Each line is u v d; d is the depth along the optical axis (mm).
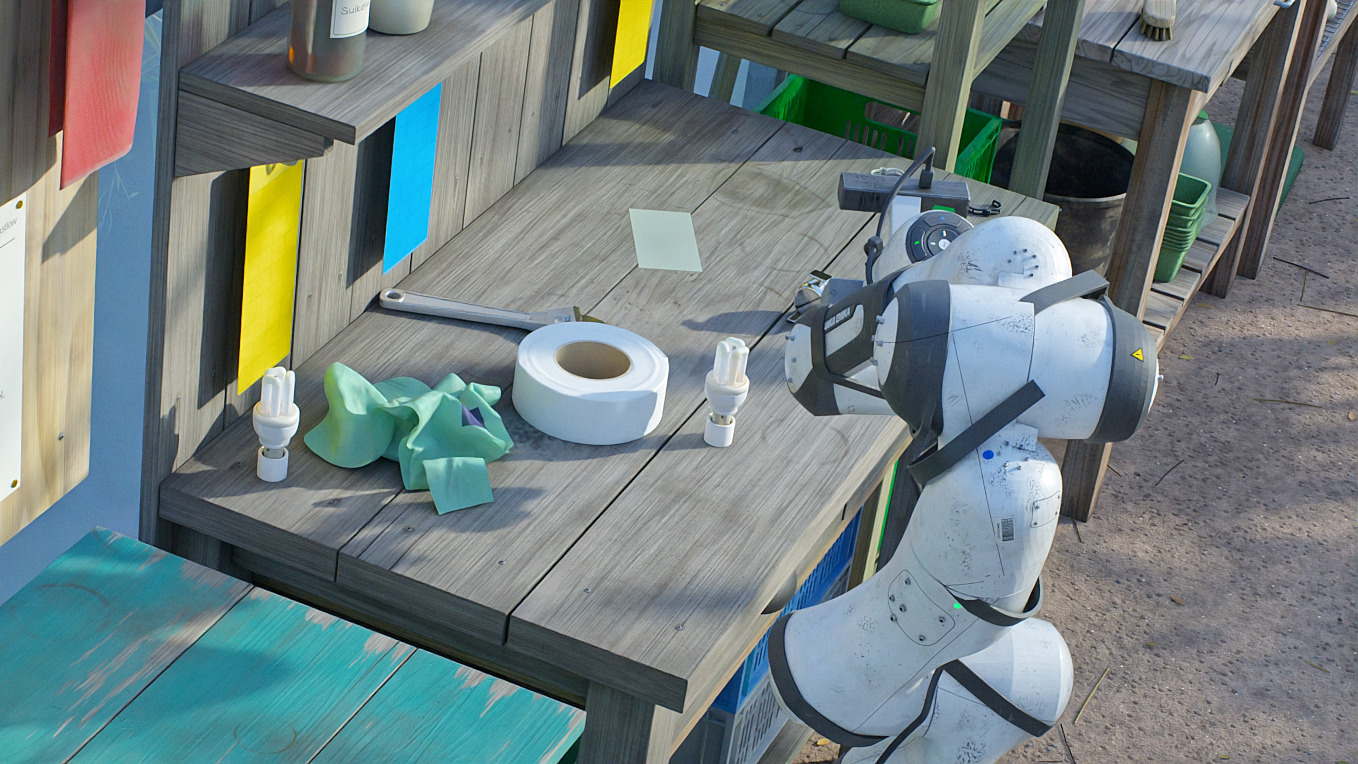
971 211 3559
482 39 2758
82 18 2352
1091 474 4614
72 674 2567
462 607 2750
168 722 2530
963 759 2460
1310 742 4234
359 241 3100
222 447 2906
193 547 2908
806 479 3001
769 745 3736
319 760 2514
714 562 2851
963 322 2224
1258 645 4429
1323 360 5220
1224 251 5328
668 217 3442
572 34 3481
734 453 3025
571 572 2804
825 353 2570
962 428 2242
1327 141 5984
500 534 2842
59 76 2377
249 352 2865
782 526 2921
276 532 2805
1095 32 4292
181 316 2770
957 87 3637
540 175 3494
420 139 3088
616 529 2877
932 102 3660
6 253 2472
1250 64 5152
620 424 2995
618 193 3481
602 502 2914
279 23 2718
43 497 2672
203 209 2742
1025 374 2221
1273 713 4284
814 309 2636
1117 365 2231
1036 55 4187
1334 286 5474
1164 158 4330
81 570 2700
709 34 3757
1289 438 4969
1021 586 2292
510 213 3402
